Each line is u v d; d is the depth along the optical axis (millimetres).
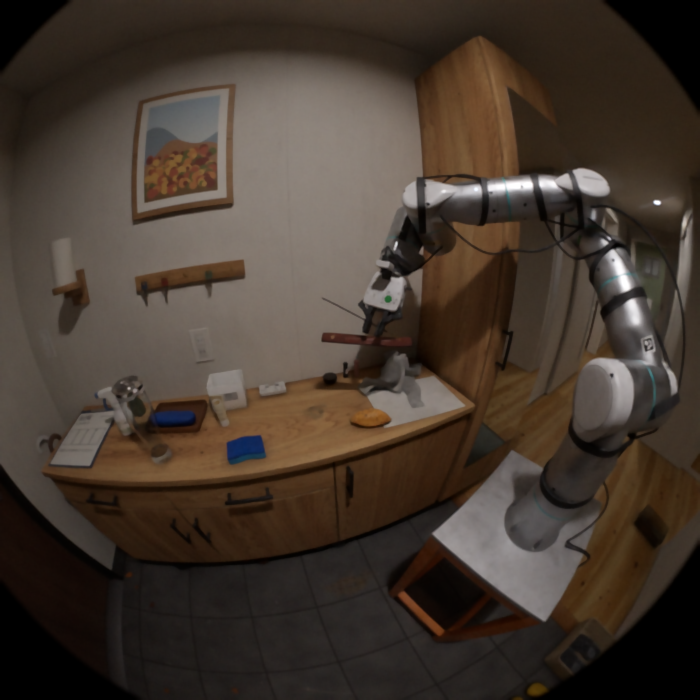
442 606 538
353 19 427
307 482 601
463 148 590
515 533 308
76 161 391
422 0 279
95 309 589
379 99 660
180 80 432
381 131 710
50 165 335
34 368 493
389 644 403
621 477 726
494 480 473
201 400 751
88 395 647
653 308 2723
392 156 755
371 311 642
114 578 438
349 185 750
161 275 639
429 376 909
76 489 368
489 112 445
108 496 414
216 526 568
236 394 733
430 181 465
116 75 309
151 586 508
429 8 312
